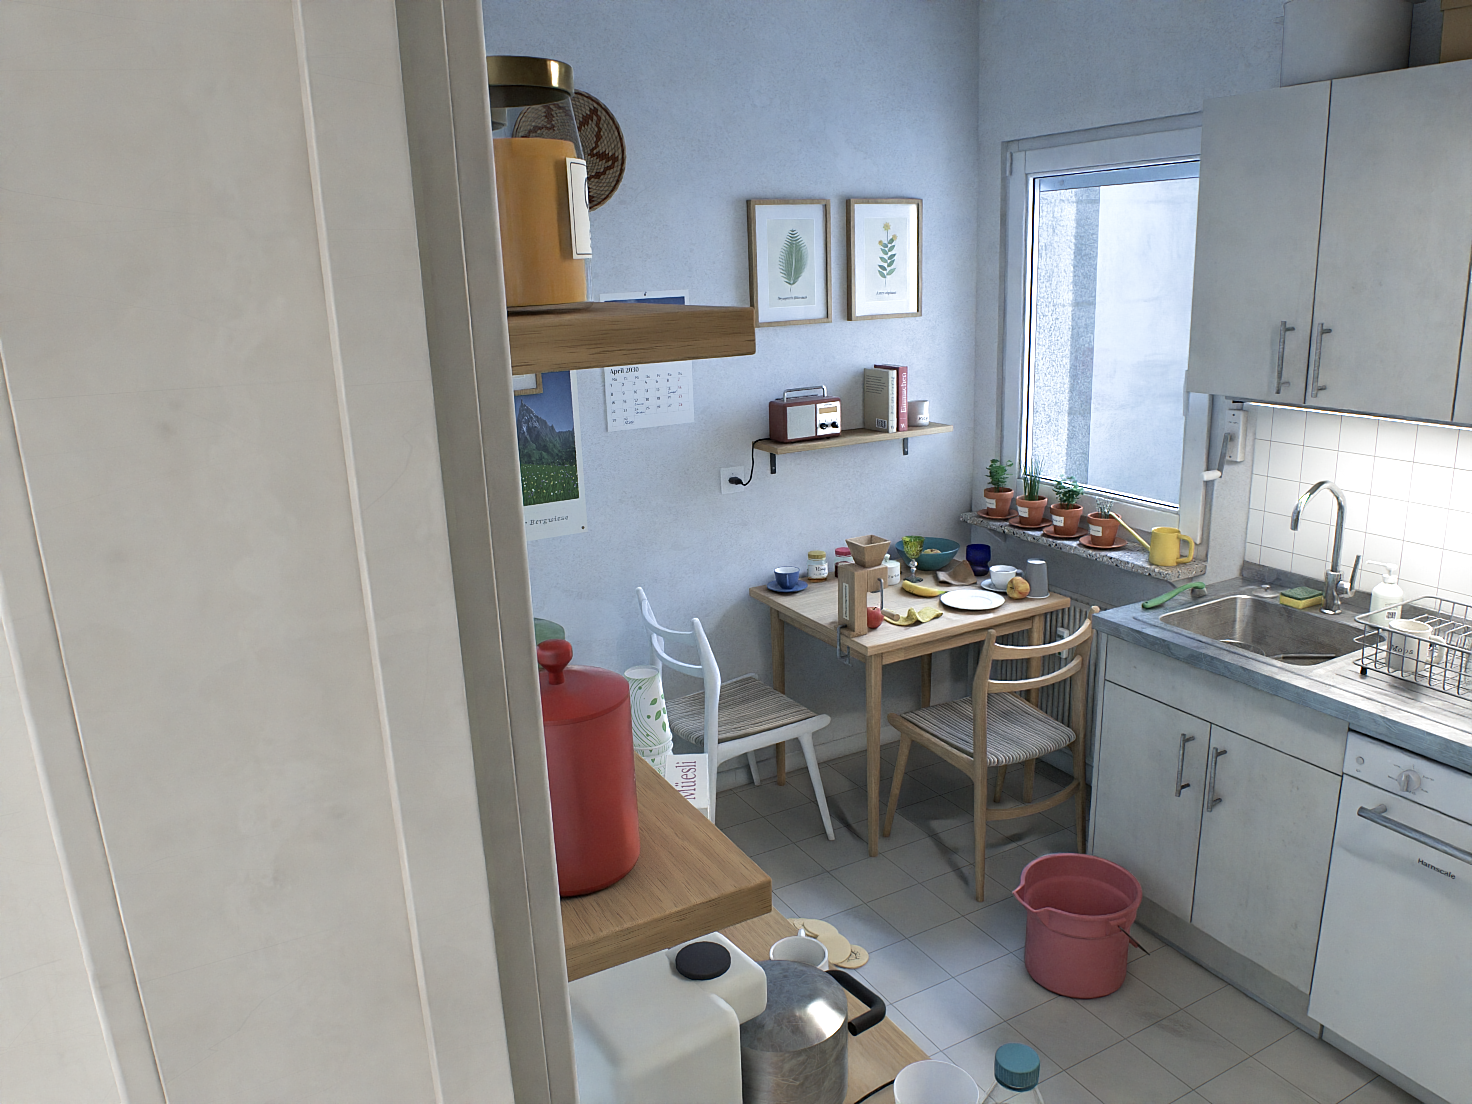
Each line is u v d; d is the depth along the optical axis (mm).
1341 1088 2314
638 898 633
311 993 336
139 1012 316
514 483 336
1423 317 2179
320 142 275
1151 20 3030
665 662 3277
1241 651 2476
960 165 3731
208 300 281
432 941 340
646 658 3564
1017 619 3425
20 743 407
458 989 348
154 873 306
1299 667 2367
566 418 3251
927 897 3124
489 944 350
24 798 412
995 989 2712
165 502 287
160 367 279
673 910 621
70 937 431
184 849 308
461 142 307
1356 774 2204
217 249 279
